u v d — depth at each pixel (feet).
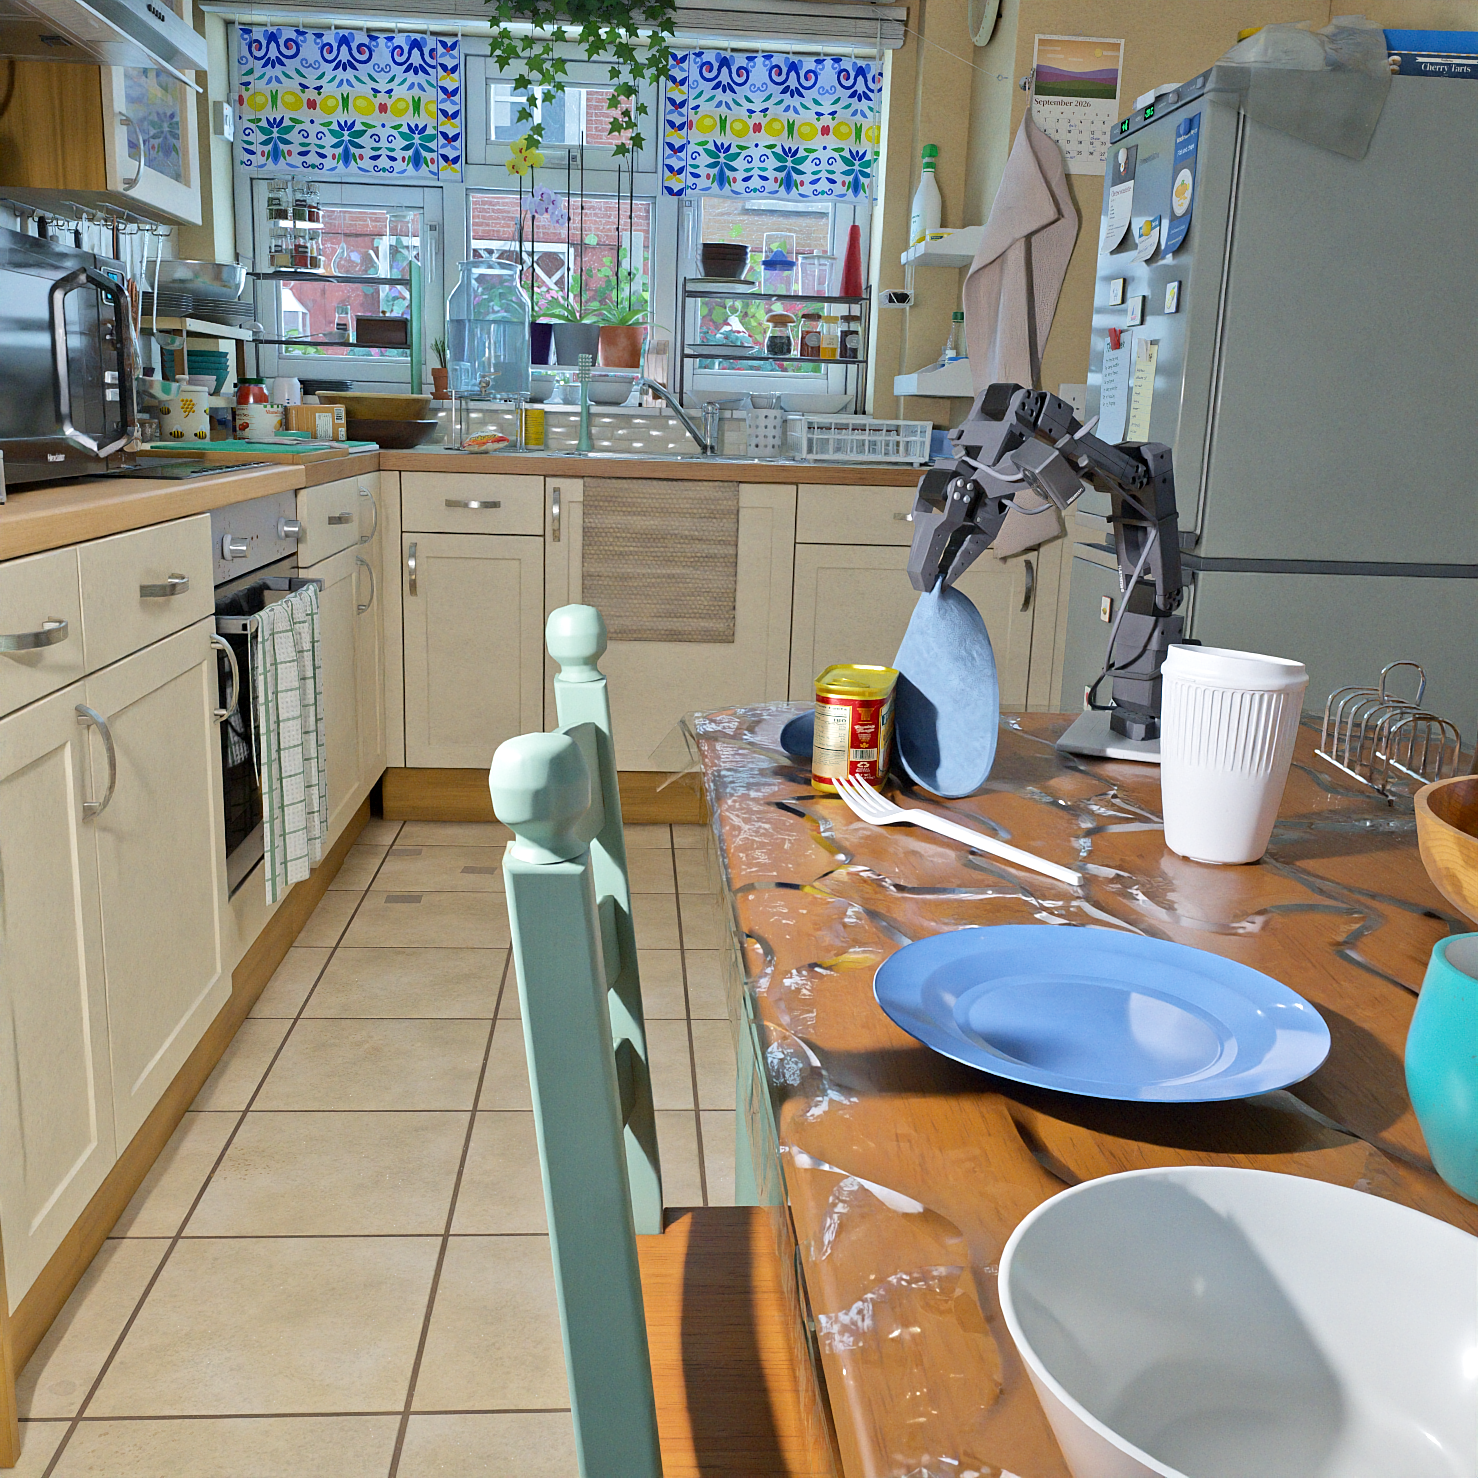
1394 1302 1.339
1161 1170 1.414
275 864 7.342
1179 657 3.063
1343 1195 1.387
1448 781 2.913
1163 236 7.890
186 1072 6.924
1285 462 7.736
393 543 11.197
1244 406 7.654
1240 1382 1.362
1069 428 3.707
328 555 9.190
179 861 6.278
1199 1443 1.287
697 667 11.602
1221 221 7.434
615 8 11.955
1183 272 7.594
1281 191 7.422
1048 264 11.214
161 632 5.928
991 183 11.530
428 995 8.409
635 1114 3.355
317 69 12.295
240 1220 6.053
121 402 6.005
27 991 4.697
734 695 11.674
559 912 1.892
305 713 7.851
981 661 3.683
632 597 11.396
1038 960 2.416
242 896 7.511
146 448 8.536
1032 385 11.051
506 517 11.215
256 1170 6.447
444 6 11.963
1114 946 2.446
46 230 8.995
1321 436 7.719
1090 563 9.051
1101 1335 1.340
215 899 6.813
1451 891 2.594
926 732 3.757
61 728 4.897
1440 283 7.584
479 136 13.071
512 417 12.933
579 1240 2.000
